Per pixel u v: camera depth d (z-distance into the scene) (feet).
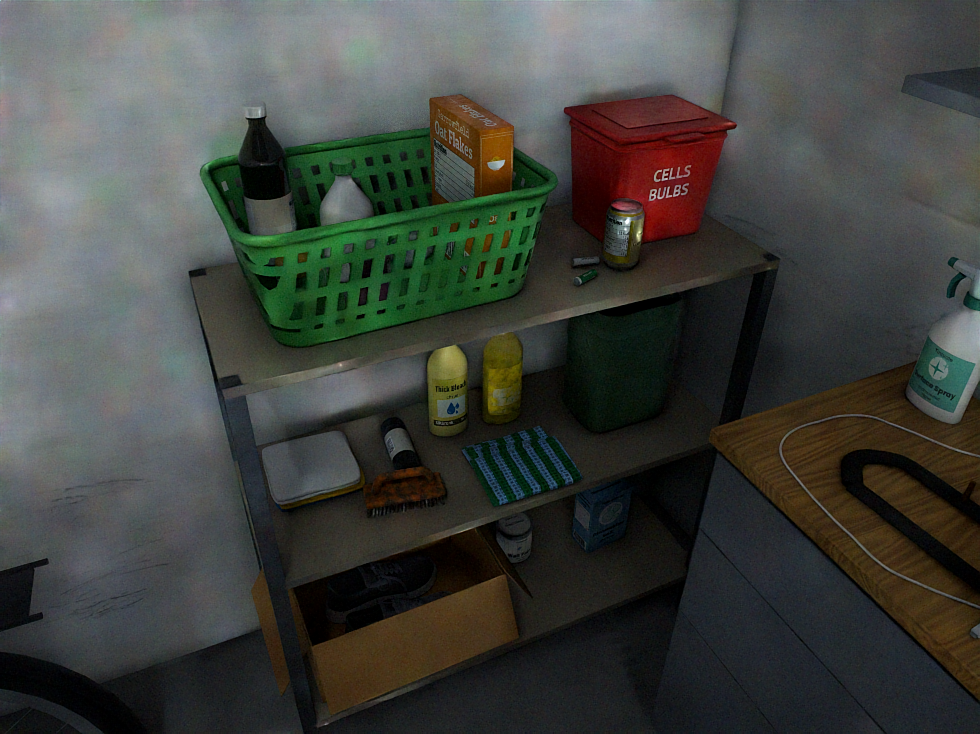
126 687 5.799
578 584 6.058
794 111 4.866
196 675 5.901
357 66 4.224
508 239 4.096
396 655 5.018
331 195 4.005
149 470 5.016
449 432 5.280
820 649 3.569
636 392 5.246
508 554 6.172
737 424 3.912
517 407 5.411
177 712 5.644
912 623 2.953
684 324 6.490
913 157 4.172
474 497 4.823
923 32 3.945
